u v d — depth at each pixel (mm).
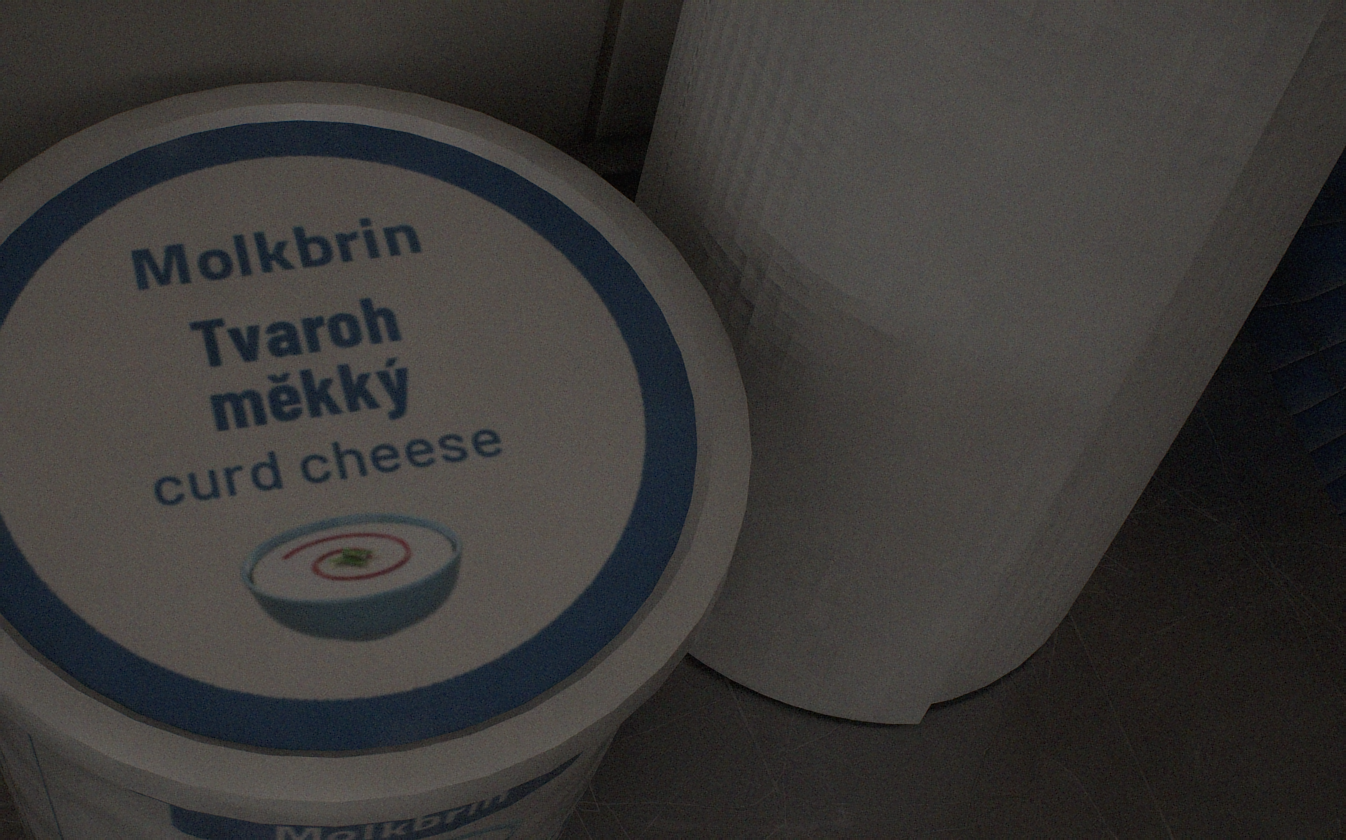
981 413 363
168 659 306
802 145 340
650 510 329
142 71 438
